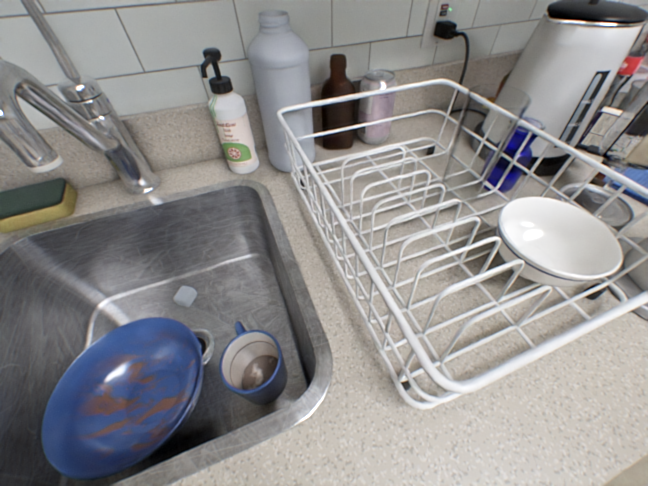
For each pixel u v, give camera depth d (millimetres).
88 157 454
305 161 312
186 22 394
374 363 288
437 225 415
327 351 295
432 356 292
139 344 440
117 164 425
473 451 240
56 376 407
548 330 309
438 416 257
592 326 183
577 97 406
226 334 489
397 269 297
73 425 364
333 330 311
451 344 238
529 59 420
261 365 448
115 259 489
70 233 431
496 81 659
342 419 256
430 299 309
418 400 266
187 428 399
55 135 417
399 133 592
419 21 512
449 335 306
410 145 561
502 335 306
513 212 337
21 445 333
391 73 498
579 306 327
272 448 243
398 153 501
